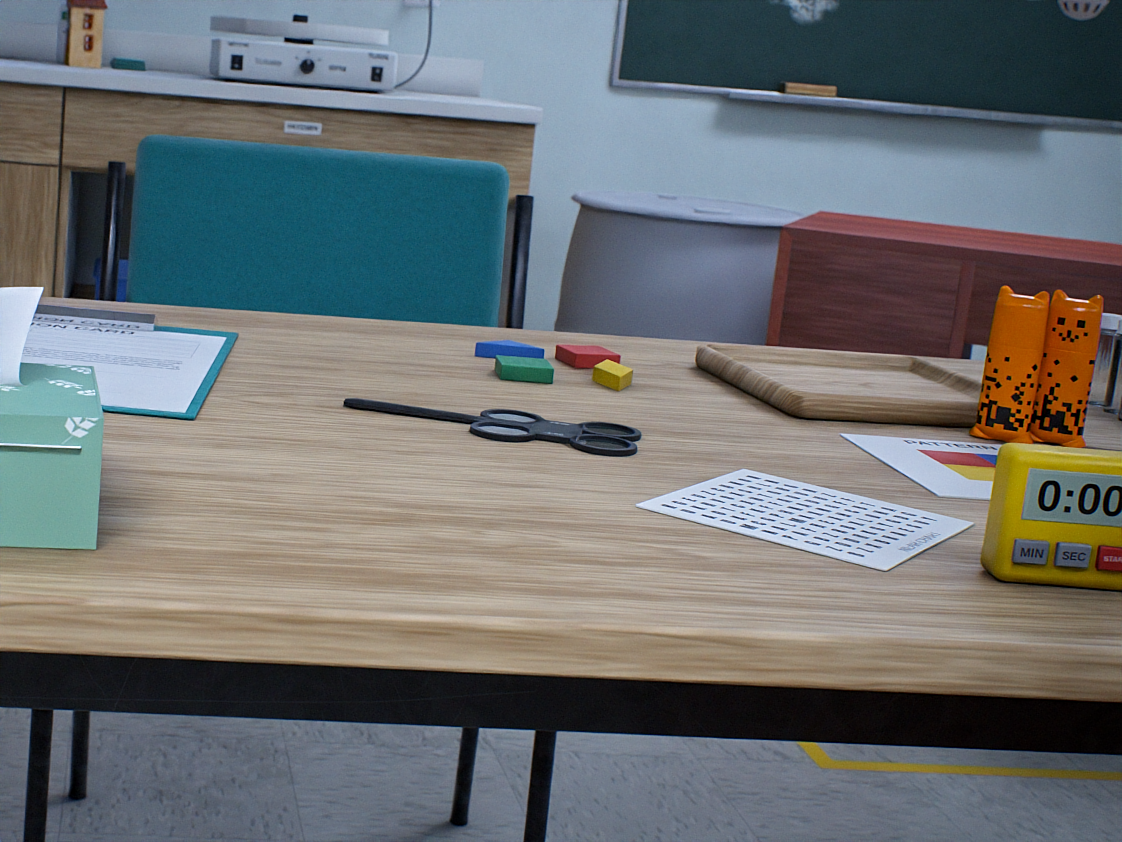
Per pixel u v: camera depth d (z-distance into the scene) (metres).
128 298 1.990
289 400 1.123
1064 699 0.746
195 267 1.982
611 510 0.909
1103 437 1.234
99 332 1.297
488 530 0.850
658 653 0.723
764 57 3.808
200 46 3.682
